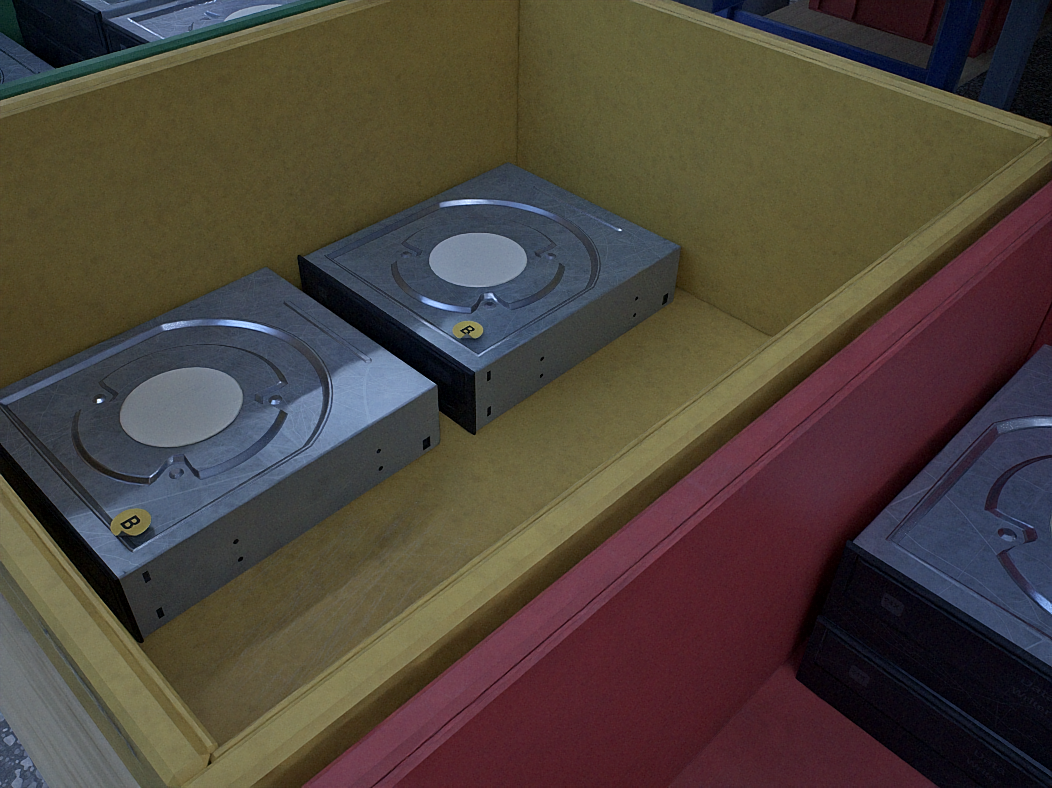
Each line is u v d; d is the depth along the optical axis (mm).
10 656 404
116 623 218
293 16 497
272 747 194
